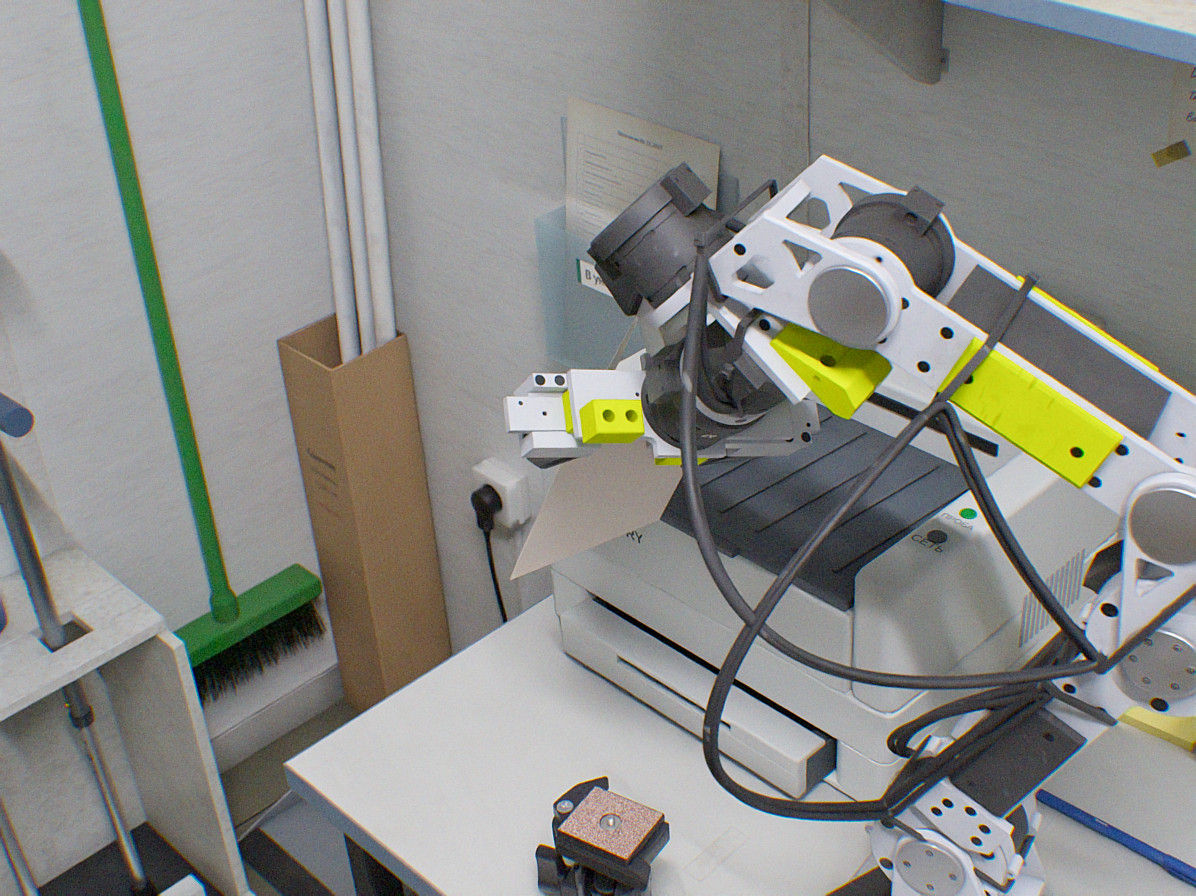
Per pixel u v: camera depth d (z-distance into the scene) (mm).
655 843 1121
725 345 883
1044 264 1386
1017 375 793
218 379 2131
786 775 1238
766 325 869
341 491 2200
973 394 810
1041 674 831
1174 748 1278
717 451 984
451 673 1399
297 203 2116
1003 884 989
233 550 2253
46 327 1928
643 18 1605
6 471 1748
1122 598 827
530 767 1302
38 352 1933
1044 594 829
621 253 880
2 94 1785
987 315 817
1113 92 1267
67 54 1821
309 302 2189
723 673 817
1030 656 1308
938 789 956
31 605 1955
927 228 826
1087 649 836
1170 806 1228
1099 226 1330
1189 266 1285
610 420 944
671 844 1228
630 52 1639
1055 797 1231
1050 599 829
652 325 894
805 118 1507
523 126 1813
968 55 1350
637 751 1310
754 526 1244
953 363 813
